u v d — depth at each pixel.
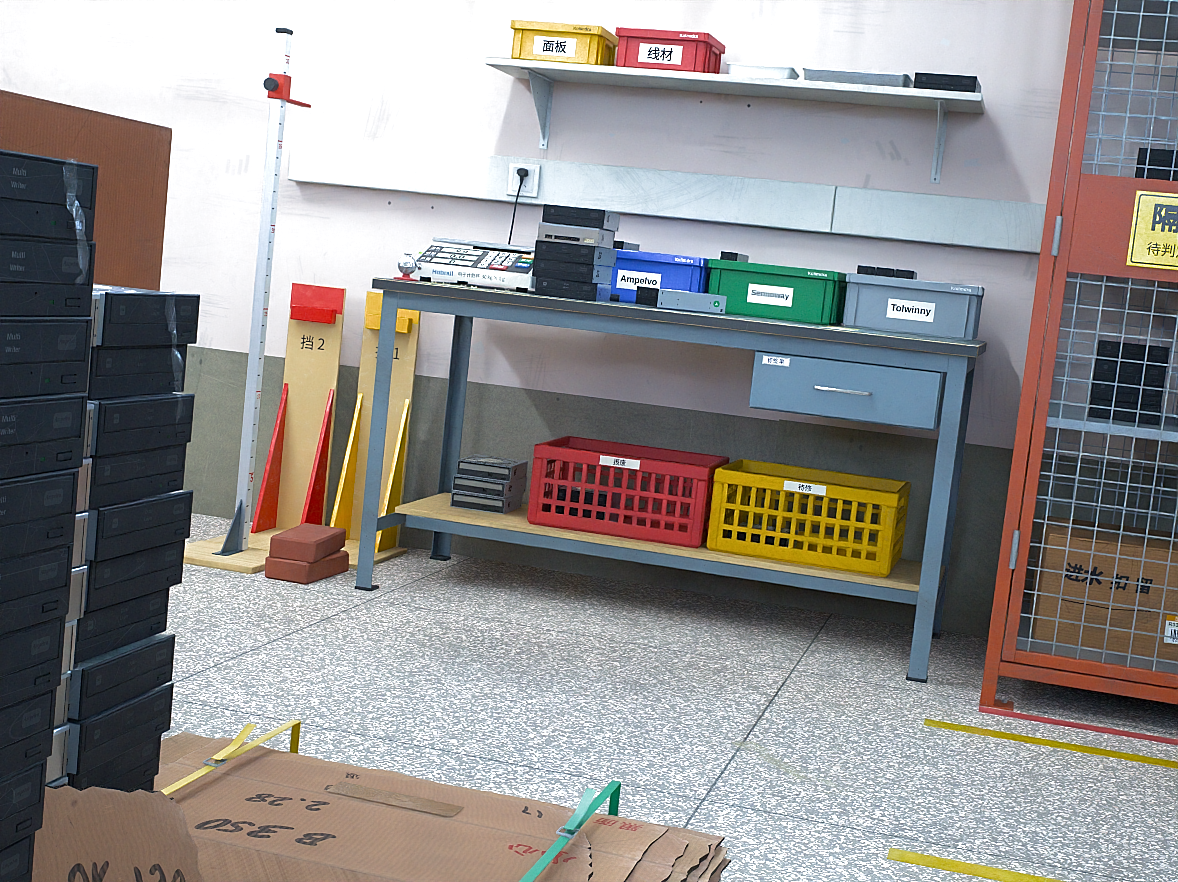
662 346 4.334
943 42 4.087
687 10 4.252
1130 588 3.504
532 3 4.361
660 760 2.796
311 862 1.876
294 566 3.912
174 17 4.642
